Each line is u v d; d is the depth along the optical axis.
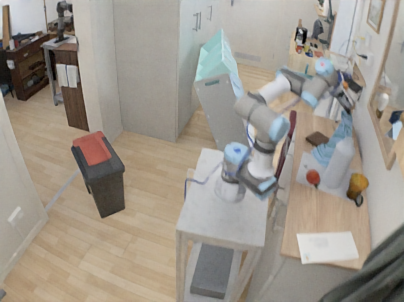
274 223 1.064
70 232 1.934
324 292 0.946
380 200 0.926
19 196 1.660
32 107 3.227
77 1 1.825
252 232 1.002
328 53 1.689
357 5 2.240
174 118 2.607
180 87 2.454
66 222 1.999
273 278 0.984
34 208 1.835
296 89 0.906
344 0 2.251
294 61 2.956
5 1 3.754
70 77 2.426
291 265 0.898
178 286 1.321
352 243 0.876
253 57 4.213
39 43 3.246
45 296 1.517
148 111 2.659
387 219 0.819
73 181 2.327
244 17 3.879
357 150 1.292
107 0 2.023
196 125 3.015
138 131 2.851
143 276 1.724
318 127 1.426
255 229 1.012
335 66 1.447
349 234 0.907
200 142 2.801
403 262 0.440
